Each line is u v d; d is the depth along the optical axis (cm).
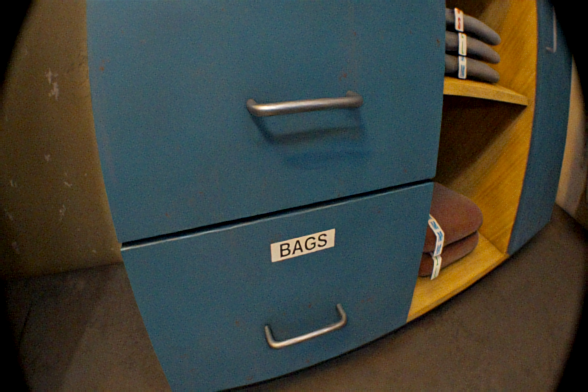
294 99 30.9
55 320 61.6
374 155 36.7
